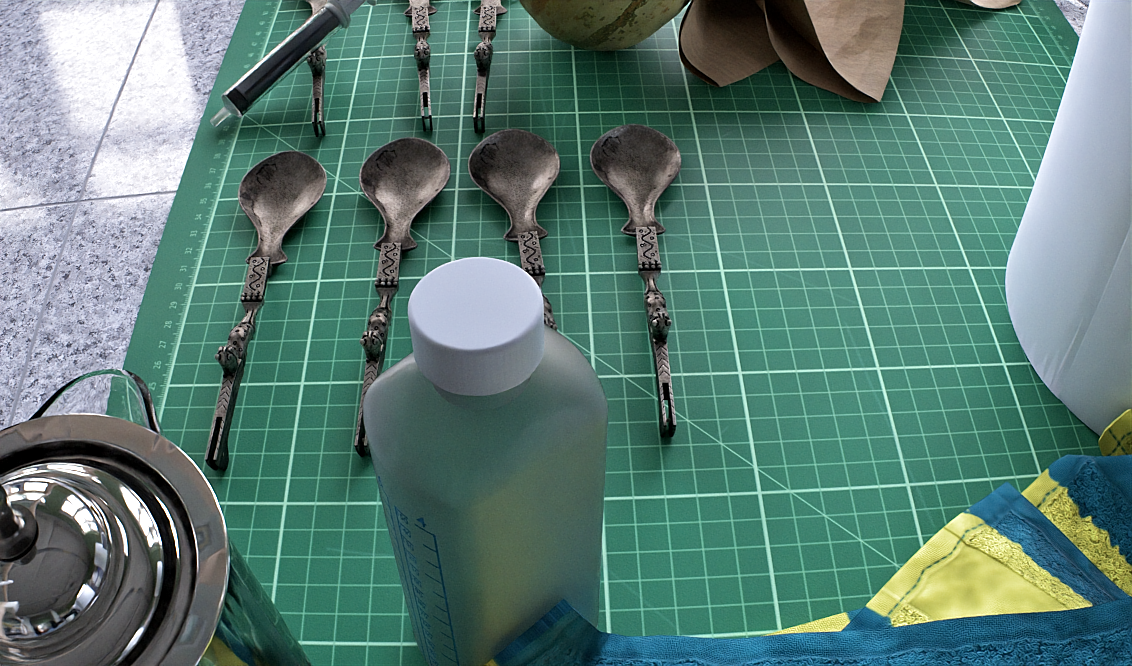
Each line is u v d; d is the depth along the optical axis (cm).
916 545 33.8
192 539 19.0
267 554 33.8
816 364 38.9
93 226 44.7
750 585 33.1
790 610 32.4
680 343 39.6
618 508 35.0
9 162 48.1
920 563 31.6
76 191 46.4
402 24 53.9
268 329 40.2
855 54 51.2
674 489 35.5
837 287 41.5
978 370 38.7
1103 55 31.0
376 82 50.5
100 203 45.7
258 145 47.6
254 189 45.0
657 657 30.7
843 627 31.5
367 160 45.4
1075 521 33.5
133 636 17.2
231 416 36.7
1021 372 38.6
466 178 45.8
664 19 48.9
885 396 37.9
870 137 47.7
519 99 49.4
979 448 36.3
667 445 36.7
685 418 37.4
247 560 33.7
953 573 31.0
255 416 37.5
